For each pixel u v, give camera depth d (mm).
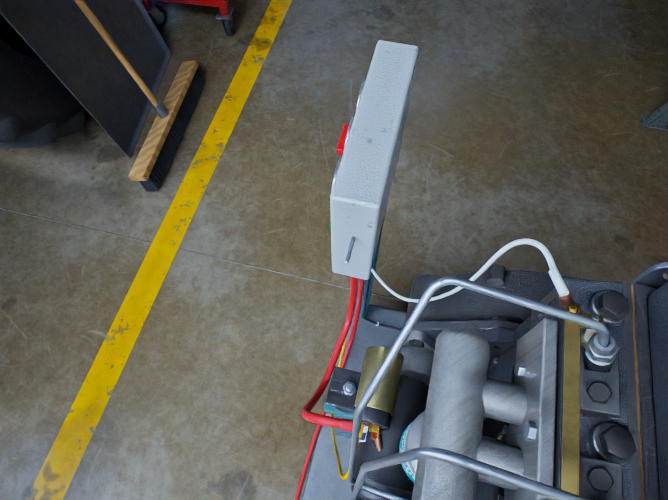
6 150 1863
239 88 2007
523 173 1777
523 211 1697
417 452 253
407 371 605
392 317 1325
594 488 293
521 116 1912
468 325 410
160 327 1509
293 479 1297
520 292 573
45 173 1807
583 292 382
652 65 2040
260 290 1565
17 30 1336
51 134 1631
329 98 1973
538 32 2151
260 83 2020
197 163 1819
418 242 1643
